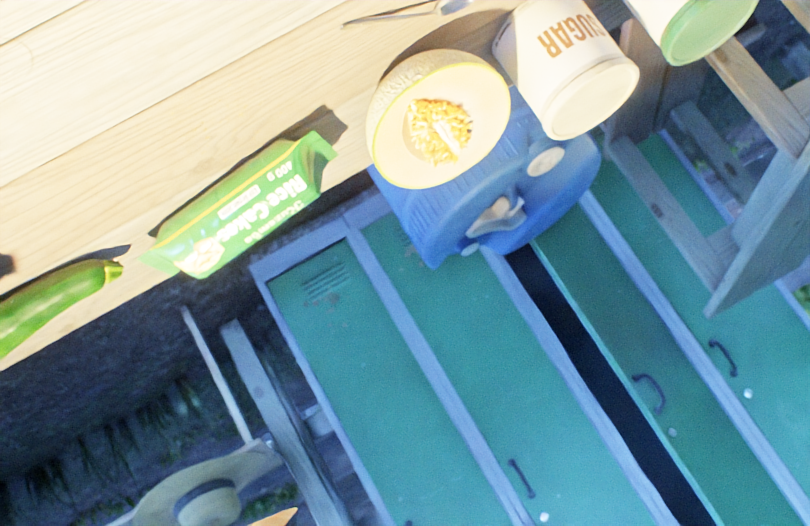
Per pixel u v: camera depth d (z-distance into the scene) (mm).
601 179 2747
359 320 2679
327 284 2722
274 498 5234
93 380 2992
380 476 2526
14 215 863
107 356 2905
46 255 939
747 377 2514
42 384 2842
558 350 2591
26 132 783
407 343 2643
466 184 1550
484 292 2668
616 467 2471
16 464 3212
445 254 1692
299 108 950
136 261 1032
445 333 2640
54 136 804
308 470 2935
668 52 996
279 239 2821
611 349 2427
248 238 968
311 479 2924
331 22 865
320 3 836
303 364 2652
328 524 2873
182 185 958
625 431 2939
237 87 874
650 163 2748
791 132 1596
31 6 681
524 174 1678
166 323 2921
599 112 1035
